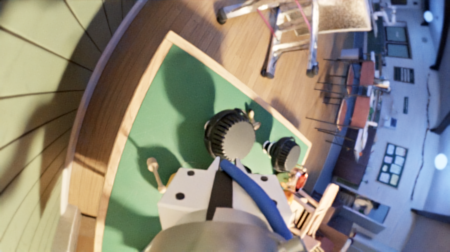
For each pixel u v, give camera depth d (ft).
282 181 1.727
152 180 1.022
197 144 1.169
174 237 0.164
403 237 5.426
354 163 10.703
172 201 0.263
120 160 0.869
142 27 2.470
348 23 3.178
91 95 2.230
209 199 0.262
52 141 1.132
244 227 0.176
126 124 0.855
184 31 2.962
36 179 0.801
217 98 1.177
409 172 7.186
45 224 0.974
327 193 2.982
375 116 10.499
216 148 0.897
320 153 8.756
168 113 0.995
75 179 2.264
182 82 0.999
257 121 1.472
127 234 0.963
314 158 8.299
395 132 9.235
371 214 14.769
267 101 4.835
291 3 3.767
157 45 2.743
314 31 3.197
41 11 0.308
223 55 3.625
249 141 0.958
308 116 6.663
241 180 0.307
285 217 0.245
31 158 0.690
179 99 1.015
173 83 0.967
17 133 0.455
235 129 0.874
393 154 8.896
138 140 0.917
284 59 4.907
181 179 0.339
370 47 12.807
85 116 2.254
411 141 7.712
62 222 1.658
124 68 2.505
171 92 0.974
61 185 1.740
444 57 3.949
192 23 3.002
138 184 0.966
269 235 0.175
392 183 8.186
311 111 6.753
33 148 0.712
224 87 1.189
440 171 4.125
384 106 10.657
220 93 1.181
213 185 0.313
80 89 1.619
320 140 8.241
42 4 0.285
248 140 0.951
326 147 9.252
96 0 0.801
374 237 7.531
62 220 1.695
